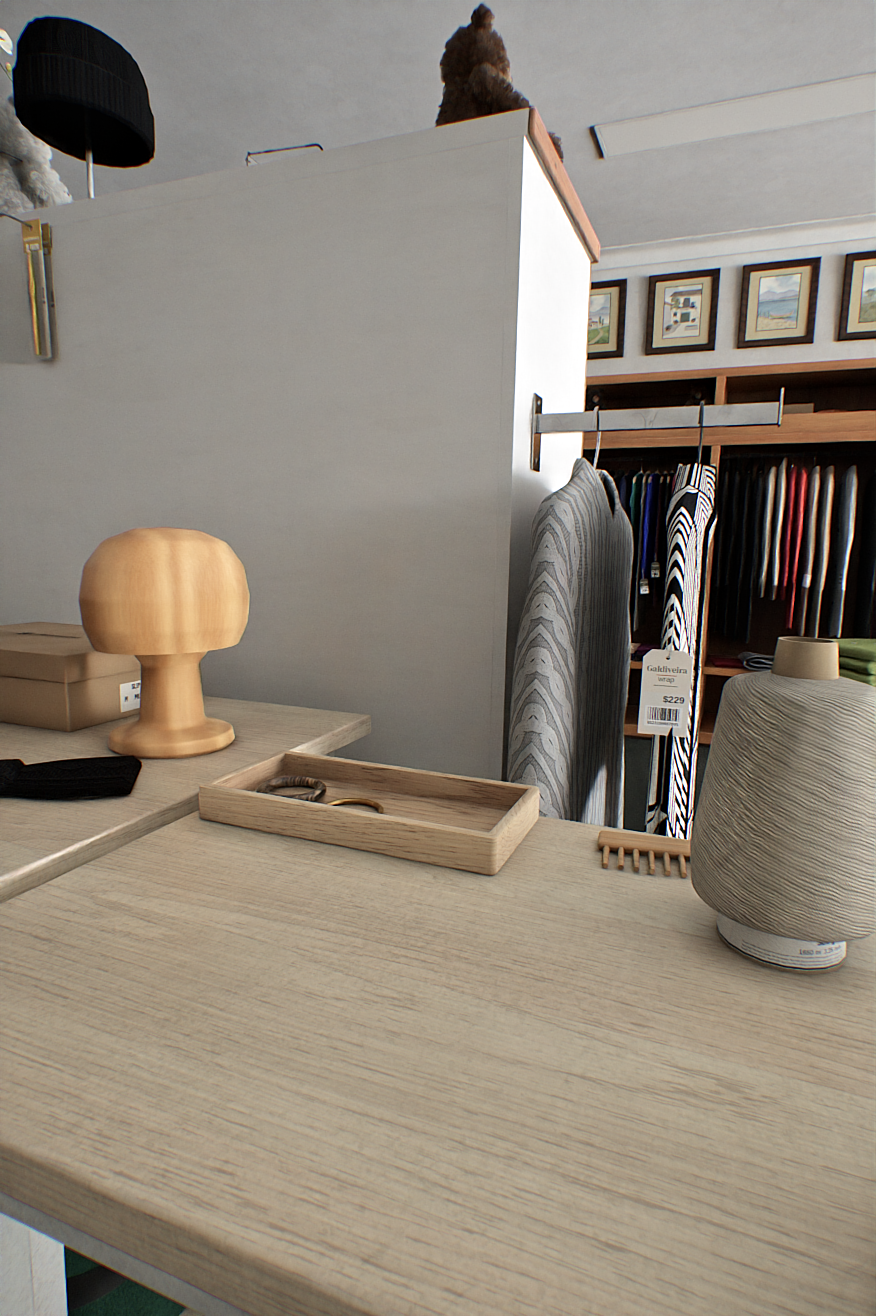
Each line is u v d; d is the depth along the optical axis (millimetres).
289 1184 260
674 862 535
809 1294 225
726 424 917
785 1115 297
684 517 756
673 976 392
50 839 553
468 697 992
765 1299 224
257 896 471
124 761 707
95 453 1185
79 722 867
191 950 407
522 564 1005
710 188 4006
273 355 1040
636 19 2741
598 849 556
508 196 891
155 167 3906
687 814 1085
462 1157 273
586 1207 254
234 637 797
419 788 645
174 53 2987
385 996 369
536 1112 296
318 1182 261
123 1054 324
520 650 801
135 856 526
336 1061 322
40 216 1167
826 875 371
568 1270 231
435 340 948
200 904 459
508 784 614
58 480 1222
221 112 3392
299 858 529
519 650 803
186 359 1096
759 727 386
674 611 744
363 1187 260
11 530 1277
